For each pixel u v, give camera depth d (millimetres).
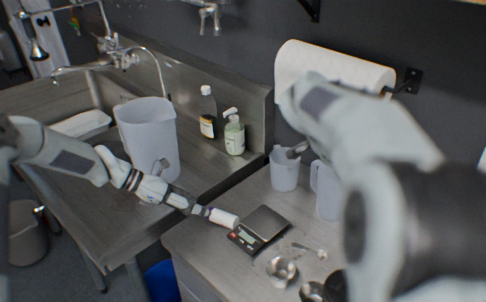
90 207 1141
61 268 2009
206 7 1125
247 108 1275
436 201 222
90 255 1013
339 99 399
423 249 214
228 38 1260
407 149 279
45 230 2229
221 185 1213
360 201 253
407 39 836
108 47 1663
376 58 910
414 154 275
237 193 1152
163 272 1790
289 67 938
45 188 1181
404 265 215
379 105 335
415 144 288
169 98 1532
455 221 218
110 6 1745
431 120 882
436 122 875
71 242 2153
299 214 1078
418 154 276
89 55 2193
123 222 1089
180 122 1534
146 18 1569
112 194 1187
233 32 1229
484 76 760
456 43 769
